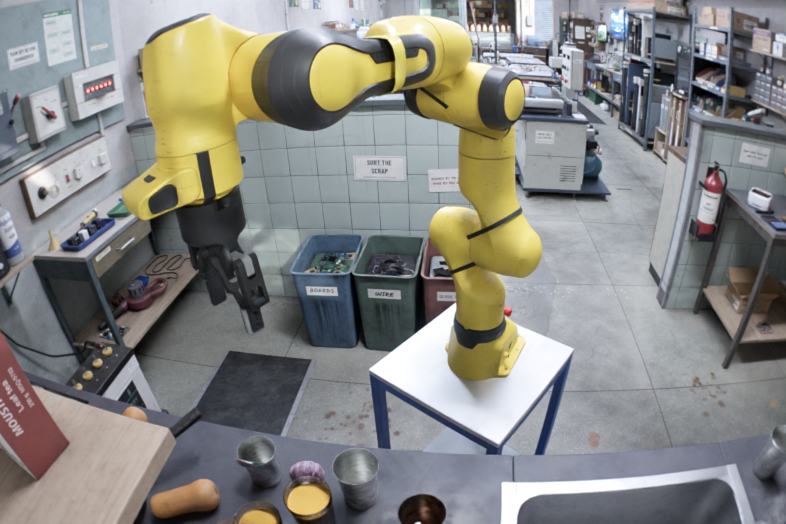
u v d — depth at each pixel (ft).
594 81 26.113
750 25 9.052
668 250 7.658
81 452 0.862
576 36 28.203
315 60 1.191
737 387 5.805
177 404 6.481
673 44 14.407
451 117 2.387
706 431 5.229
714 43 12.338
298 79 1.191
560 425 5.840
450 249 3.116
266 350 7.627
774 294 6.214
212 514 2.168
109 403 2.890
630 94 18.322
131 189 1.316
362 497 2.152
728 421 5.274
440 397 3.335
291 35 1.184
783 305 6.448
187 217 1.421
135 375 5.525
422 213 7.706
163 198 1.287
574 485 2.223
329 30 1.245
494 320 3.255
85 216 6.510
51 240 5.455
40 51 4.963
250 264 1.480
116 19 6.640
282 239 8.379
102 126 6.772
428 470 2.444
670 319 7.566
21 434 0.733
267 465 2.255
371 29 1.834
